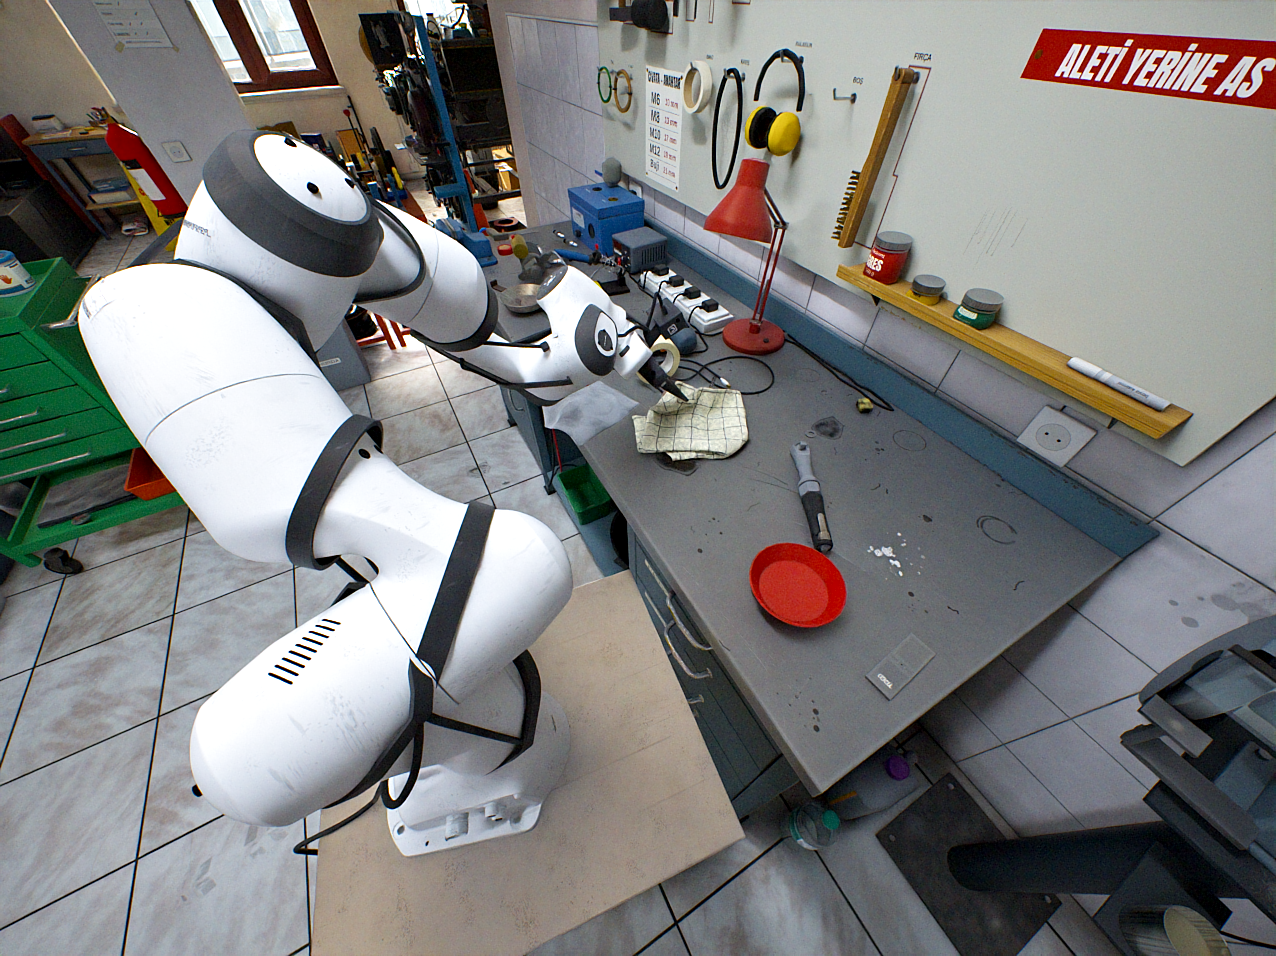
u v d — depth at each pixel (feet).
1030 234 2.292
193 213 1.014
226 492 0.862
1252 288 1.759
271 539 0.894
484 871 1.631
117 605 5.540
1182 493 2.230
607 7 4.570
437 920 1.547
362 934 1.526
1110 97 1.896
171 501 5.682
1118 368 2.187
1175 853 2.182
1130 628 2.640
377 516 0.942
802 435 3.213
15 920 3.679
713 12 3.475
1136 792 2.954
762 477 2.947
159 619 5.419
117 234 13.856
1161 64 1.751
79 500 5.719
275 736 0.812
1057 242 2.213
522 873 1.626
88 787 4.282
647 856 1.655
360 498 0.941
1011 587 2.401
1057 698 3.193
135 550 6.079
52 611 5.501
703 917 3.648
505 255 5.370
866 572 2.470
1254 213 1.693
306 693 0.842
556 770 1.792
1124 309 2.093
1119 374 2.192
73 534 5.391
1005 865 3.208
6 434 4.511
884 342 3.353
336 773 0.859
